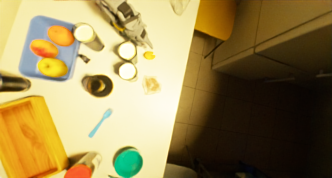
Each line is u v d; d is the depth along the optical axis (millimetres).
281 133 1675
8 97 436
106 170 502
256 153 1564
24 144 433
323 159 1578
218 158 1432
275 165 1631
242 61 1008
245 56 914
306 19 568
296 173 1715
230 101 1499
